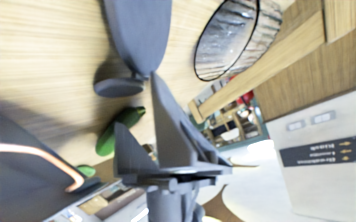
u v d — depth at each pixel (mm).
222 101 437
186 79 185
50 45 68
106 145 232
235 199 2003
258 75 337
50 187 76
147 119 277
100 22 69
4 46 60
